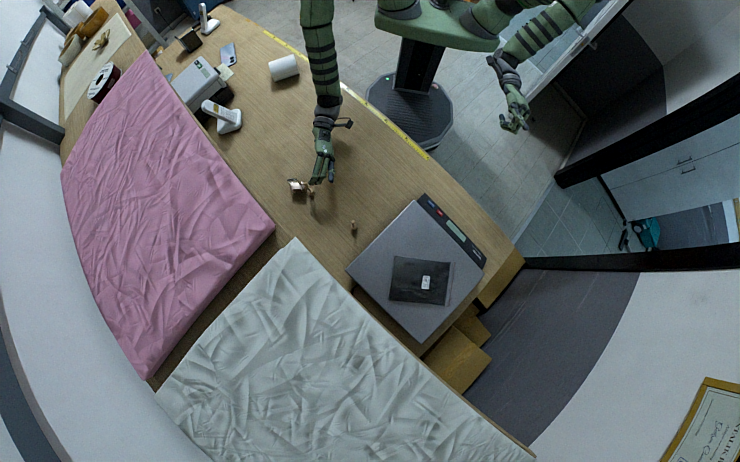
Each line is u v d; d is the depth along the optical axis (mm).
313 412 188
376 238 740
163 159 216
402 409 188
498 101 1855
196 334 216
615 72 1165
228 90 823
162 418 191
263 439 182
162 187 212
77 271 210
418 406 188
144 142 219
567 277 891
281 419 186
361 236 812
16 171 123
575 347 592
